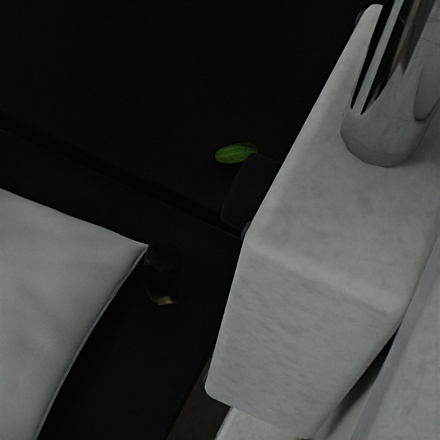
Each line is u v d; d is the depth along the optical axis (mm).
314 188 312
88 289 880
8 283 849
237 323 361
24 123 1047
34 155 1011
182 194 1025
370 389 360
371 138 306
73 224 908
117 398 899
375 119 297
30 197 987
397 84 277
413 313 188
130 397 901
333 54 1125
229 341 381
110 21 1116
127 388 905
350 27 1147
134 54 1096
